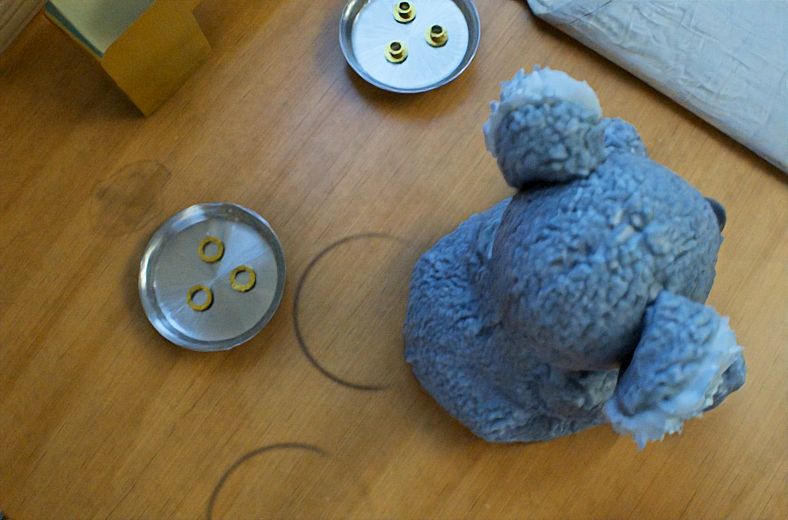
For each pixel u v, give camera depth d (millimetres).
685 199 263
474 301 356
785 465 411
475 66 469
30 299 443
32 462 421
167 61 437
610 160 274
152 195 456
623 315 256
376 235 447
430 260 391
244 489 416
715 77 436
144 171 459
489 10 478
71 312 441
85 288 444
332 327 435
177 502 415
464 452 418
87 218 454
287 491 416
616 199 258
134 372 432
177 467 420
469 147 457
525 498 412
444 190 452
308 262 444
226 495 416
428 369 382
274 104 467
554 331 272
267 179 456
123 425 425
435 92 466
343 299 439
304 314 437
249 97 468
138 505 415
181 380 430
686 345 241
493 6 478
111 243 450
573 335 270
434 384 382
